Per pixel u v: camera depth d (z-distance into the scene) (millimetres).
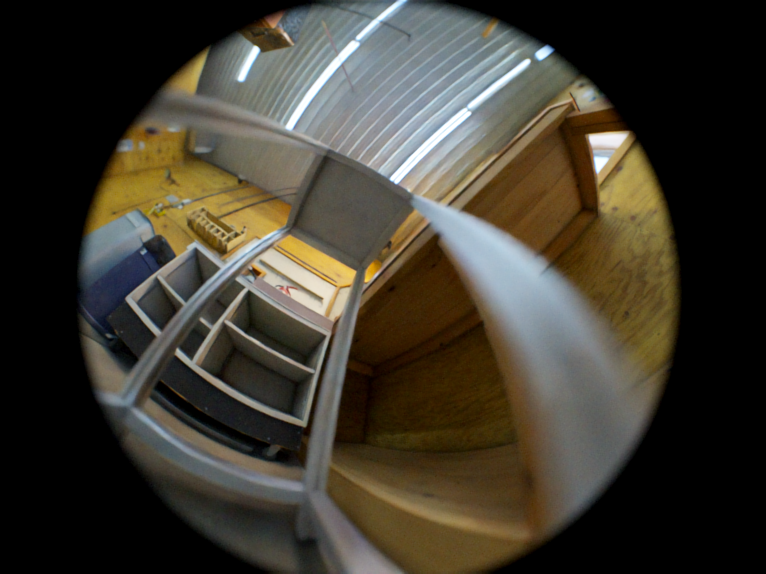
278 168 1979
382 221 592
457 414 598
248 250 372
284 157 1836
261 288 774
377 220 591
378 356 1328
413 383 1013
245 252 360
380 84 887
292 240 2009
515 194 406
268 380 821
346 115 1368
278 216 2104
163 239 276
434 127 1444
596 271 221
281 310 793
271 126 117
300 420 495
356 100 1145
